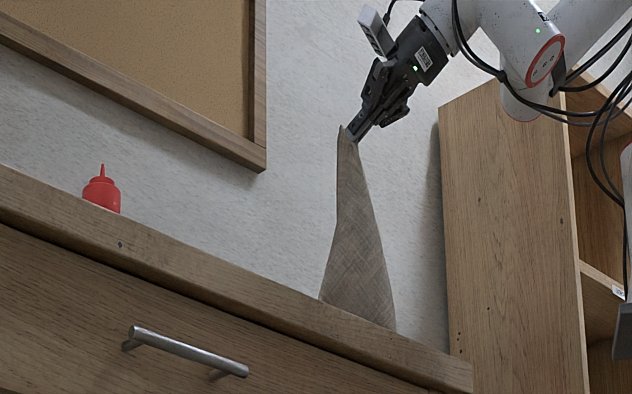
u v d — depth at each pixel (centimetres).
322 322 150.4
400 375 163.0
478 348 227.0
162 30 193.7
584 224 256.9
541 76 174.1
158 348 127.0
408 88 178.3
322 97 222.3
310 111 218.7
